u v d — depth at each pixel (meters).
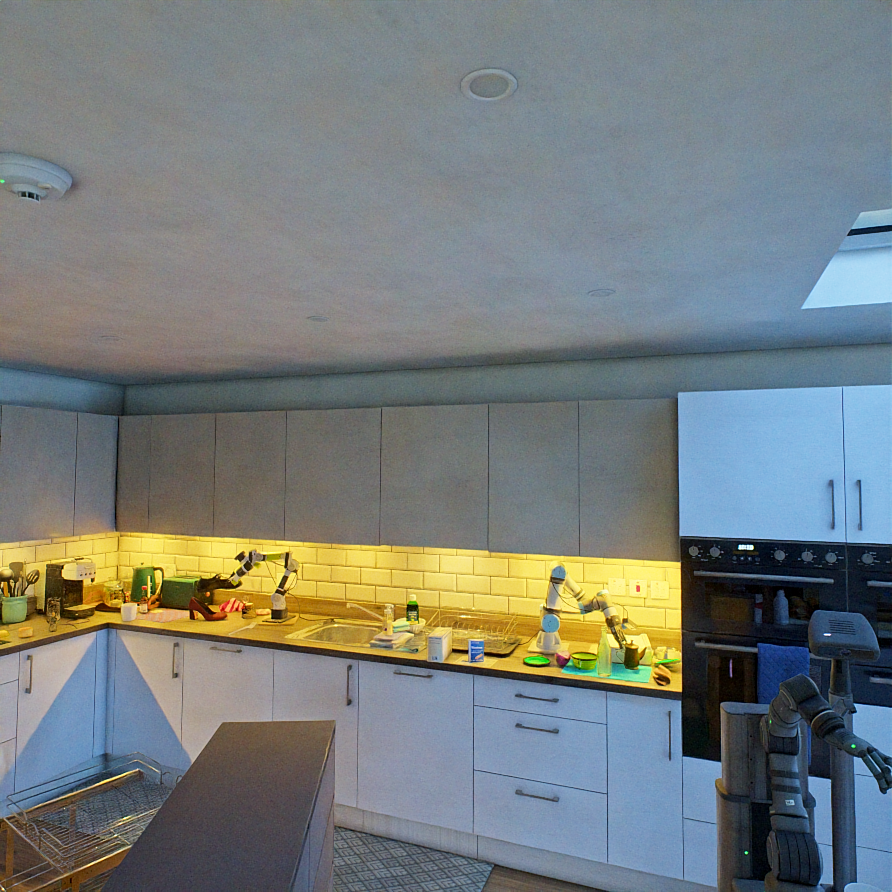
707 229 1.595
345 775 3.199
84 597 4.322
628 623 2.954
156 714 3.647
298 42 0.907
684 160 1.243
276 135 1.160
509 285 2.087
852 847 1.607
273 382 4.198
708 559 2.648
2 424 3.455
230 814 1.603
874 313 2.423
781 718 1.563
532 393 3.569
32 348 3.239
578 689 2.812
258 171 1.300
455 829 2.981
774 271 1.925
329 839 2.057
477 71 0.966
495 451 3.223
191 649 3.581
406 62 0.950
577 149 1.203
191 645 3.583
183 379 4.325
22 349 3.268
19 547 3.930
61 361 3.627
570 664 2.992
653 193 1.391
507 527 3.181
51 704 3.468
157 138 1.173
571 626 3.411
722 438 2.653
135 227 1.606
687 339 2.919
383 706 3.143
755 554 2.585
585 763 2.786
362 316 2.521
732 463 2.635
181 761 3.568
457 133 1.149
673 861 2.640
